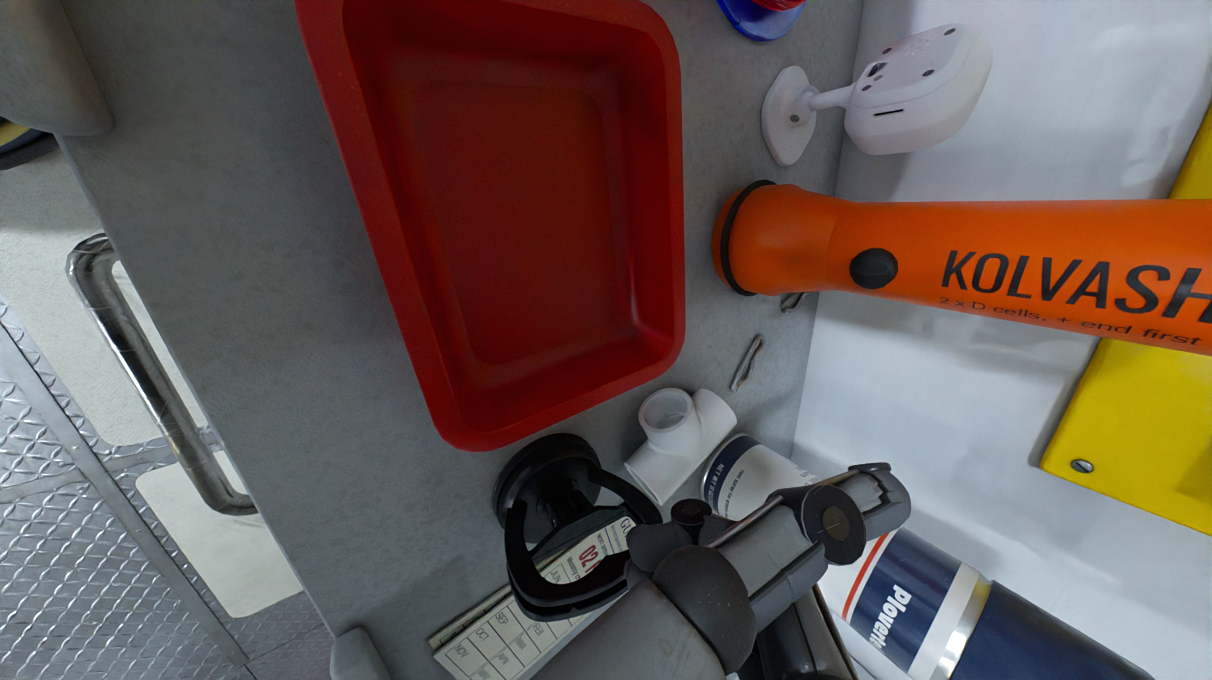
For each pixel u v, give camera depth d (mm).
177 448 142
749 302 235
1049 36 164
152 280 84
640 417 191
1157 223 87
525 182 127
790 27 181
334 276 105
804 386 324
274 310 99
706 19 156
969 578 159
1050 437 196
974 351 217
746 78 179
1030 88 173
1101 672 124
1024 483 210
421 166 107
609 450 196
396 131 99
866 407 281
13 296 548
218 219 88
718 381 239
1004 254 108
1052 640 134
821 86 218
